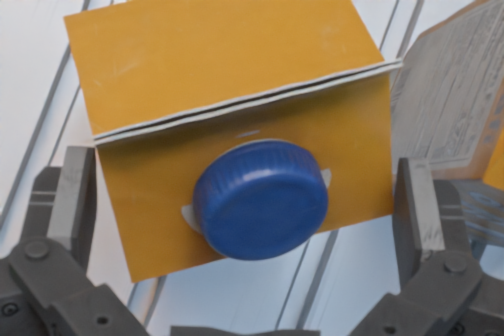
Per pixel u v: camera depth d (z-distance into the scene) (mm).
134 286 489
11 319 269
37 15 489
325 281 497
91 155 299
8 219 497
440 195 299
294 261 496
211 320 492
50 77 488
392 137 452
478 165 324
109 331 243
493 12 377
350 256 498
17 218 497
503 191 319
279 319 495
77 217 280
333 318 497
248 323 493
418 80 446
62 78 501
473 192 343
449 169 351
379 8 502
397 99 474
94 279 488
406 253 290
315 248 509
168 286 490
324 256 501
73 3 490
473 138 339
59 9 489
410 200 290
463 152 343
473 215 396
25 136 487
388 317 250
